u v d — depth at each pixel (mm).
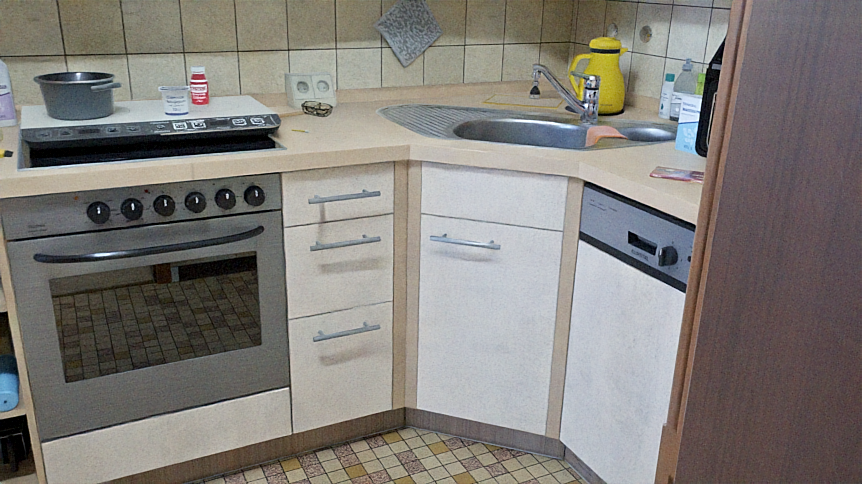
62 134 1700
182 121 1830
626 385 1788
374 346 2107
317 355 2035
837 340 327
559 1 2735
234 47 2287
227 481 2062
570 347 1975
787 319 348
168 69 2225
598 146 1966
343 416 2137
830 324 329
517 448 2214
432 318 2096
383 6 2451
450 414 2179
